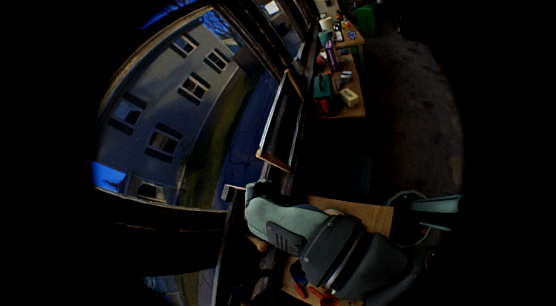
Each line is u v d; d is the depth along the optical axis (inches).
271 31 17.83
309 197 23.32
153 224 6.63
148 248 5.11
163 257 5.99
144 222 6.01
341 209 19.14
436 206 11.88
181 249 7.75
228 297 5.86
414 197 23.95
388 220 13.89
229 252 7.81
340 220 2.89
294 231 3.23
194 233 9.40
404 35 44.65
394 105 44.27
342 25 37.65
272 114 17.91
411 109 38.17
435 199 13.59
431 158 28.03
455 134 20.76
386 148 41.95
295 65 24.64
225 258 7.40
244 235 9.32
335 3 50.57
